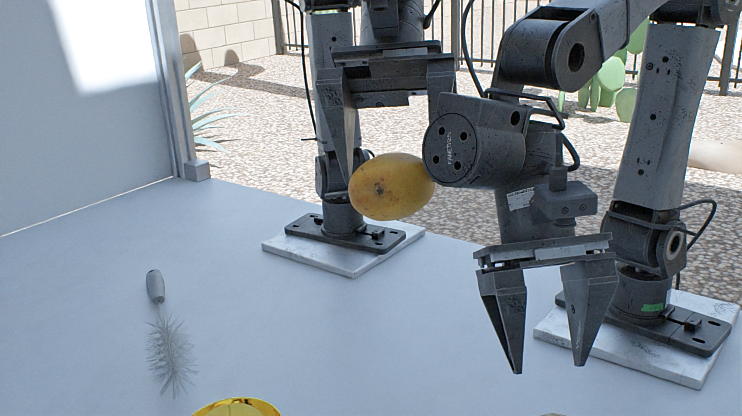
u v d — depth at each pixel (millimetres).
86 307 945
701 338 770
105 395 759
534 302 904
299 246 1069
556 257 551
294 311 910
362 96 674
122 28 1297
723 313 836
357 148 1023
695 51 699
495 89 584
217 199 1314
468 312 888
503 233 582
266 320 892
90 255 1103
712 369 754
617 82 4506
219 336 861
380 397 734
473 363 784
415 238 1097
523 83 591
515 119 553
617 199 769
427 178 631
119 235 1173
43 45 1185
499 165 529
